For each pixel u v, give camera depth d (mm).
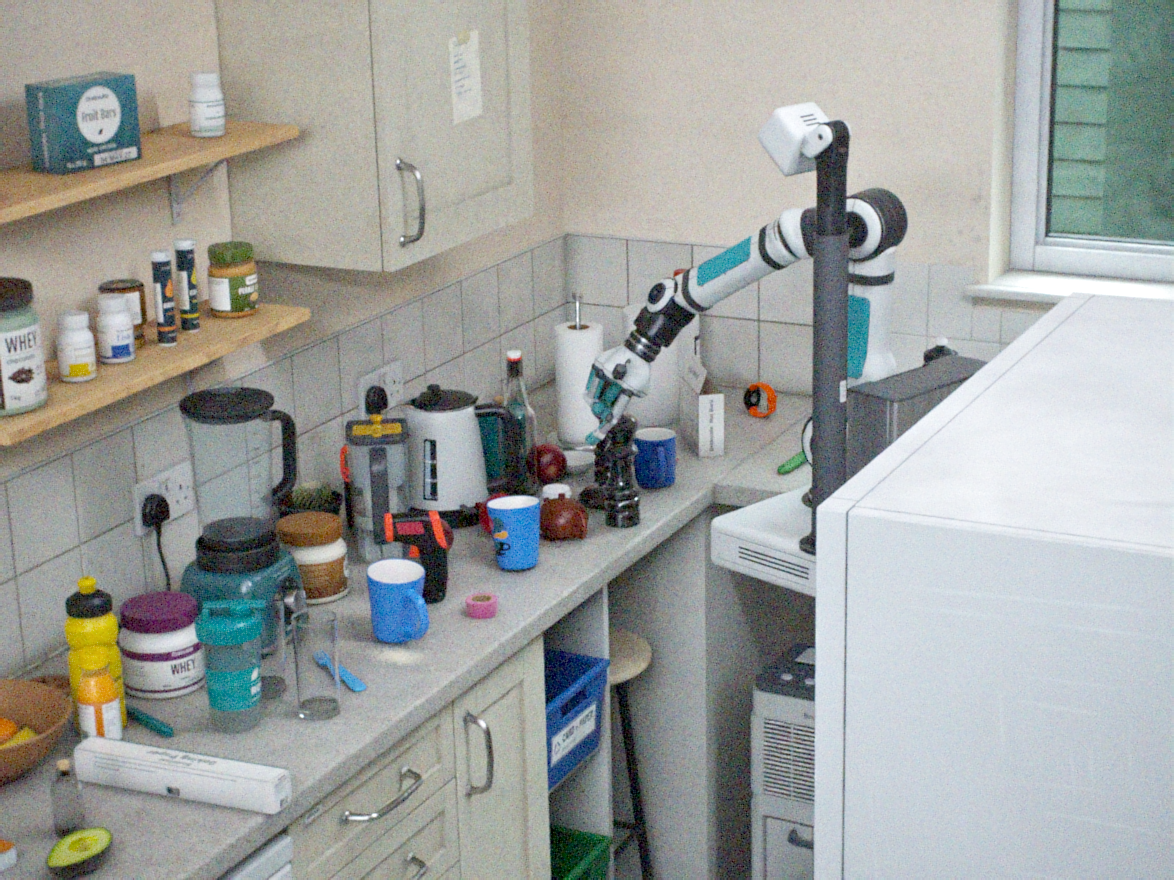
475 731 3525
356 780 3214
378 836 3289
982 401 1597
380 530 3780
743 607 4498
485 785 3506
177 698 3331
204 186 3725
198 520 3808
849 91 4547
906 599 1379
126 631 3332
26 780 3079
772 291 4738
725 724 4484
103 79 3247
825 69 4555
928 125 4495
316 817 3127
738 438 4491
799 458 4303
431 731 3413
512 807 3692
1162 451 1479
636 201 4827
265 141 3514
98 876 2814
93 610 3152
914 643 1385
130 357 3384
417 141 3728
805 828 4385
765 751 4374
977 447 1496
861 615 1396
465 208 3883
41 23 3318
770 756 4373
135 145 3314
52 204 3078
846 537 1386
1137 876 1364
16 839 2914
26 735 3089
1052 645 1345
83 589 3161
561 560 3851
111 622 3175
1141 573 1308
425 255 3780
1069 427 1534
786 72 4594
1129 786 1350
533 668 3683
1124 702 1336
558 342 4405
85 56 3416
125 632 3333
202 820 2954
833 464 3388
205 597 3456
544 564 3835
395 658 3457
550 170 4831
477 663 3453
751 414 4635
